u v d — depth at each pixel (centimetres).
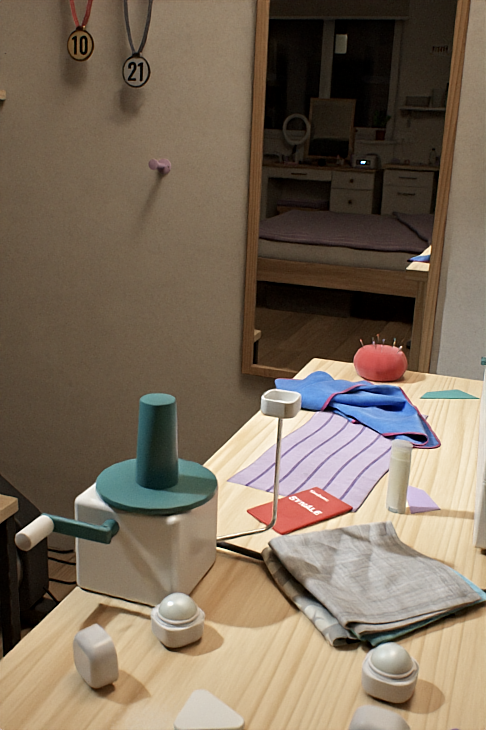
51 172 181.0
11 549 138.8
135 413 190.5
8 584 140.0
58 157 179.4
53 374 195.5
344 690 50.0
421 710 48.6
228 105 163.2
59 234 184.5
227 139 165.1
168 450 57.4
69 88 174.0
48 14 171.1
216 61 161.6
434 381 112.7
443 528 71.1
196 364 181.4
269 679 50.8
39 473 205.1
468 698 49.8
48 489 205.5
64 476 202.7
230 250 171.4
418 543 68.3
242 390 179.3
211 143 166.5
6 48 176.6
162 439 56.9
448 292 158.2
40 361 195.8
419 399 104.9
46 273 188.5
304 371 114.7
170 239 175.4
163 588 56.7
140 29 165.2
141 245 178.2
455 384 111.8
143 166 173.0
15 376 199.6
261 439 89.4
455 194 152.9
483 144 148.8
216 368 180.0
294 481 79.1
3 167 184.9
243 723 46.1
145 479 57.8
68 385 194.8
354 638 54.4
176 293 178.4
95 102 172.8
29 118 179.2
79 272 185.4
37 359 195.9
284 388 105.0
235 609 58.0
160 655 52.6
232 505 73.7
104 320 186.6
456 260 156.1
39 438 202.2
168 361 183.7
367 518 72.3
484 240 153.3
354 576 59.9
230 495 75.7
